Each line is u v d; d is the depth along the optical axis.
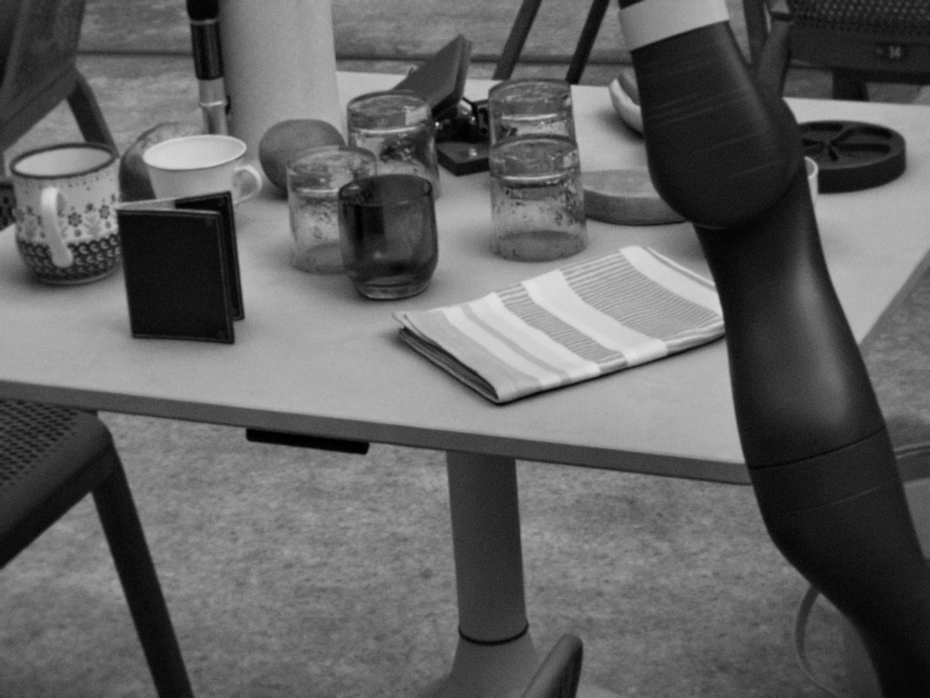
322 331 2.138
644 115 1.668
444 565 3.390
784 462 1.692
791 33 3.917
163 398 2.038
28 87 3.813
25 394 2.089
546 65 5.383
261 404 2.011
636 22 1.661
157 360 2.104
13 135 3.798
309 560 3.428
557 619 3.239
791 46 3.926
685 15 1.650
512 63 4.739
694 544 3.399
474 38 5.597
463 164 2.466
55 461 2.674
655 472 1.894
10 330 2.184
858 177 2.354
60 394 2.075
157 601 2.874
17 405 2.793
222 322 2.120
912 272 2.178
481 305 2.130
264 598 3.340
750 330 1.724
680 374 2.011
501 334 2.081
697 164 1.657
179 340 2.140
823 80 5.169
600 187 2.331
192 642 3.246
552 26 5.642
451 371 2.036
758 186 1.655
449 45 2.519
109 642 3.260
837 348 1.708
